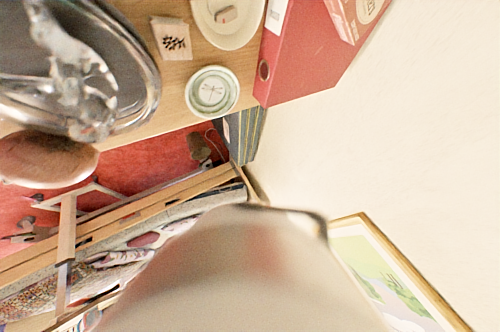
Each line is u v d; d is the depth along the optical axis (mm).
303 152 663
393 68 305
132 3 138
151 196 1286
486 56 215
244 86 281
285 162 836
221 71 220
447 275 363
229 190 1451
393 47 293
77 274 1015
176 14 159
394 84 313
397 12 272
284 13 174
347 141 457
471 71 230
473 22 214
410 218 386
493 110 226
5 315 909
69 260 926
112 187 1438
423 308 443
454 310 379
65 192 1210
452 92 253
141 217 1188
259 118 786
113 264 1178
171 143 1389
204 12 166
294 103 593
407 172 353
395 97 320
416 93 290
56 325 749
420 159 323
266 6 194
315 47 236
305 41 215
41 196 1099
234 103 272
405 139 332
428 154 309
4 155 137
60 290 850
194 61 203
